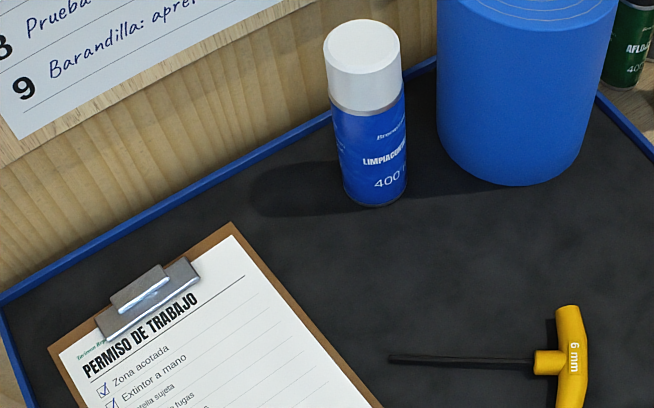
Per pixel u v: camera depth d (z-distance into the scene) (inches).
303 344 25.63
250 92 28.53
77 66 22.21
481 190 28.18
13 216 26.38
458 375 24.50
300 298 26.75
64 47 21.37
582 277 25.74
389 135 24.62
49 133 23.64
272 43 27.11
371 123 23.77
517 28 20.89
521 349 24.66
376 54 21.93
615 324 24.61
